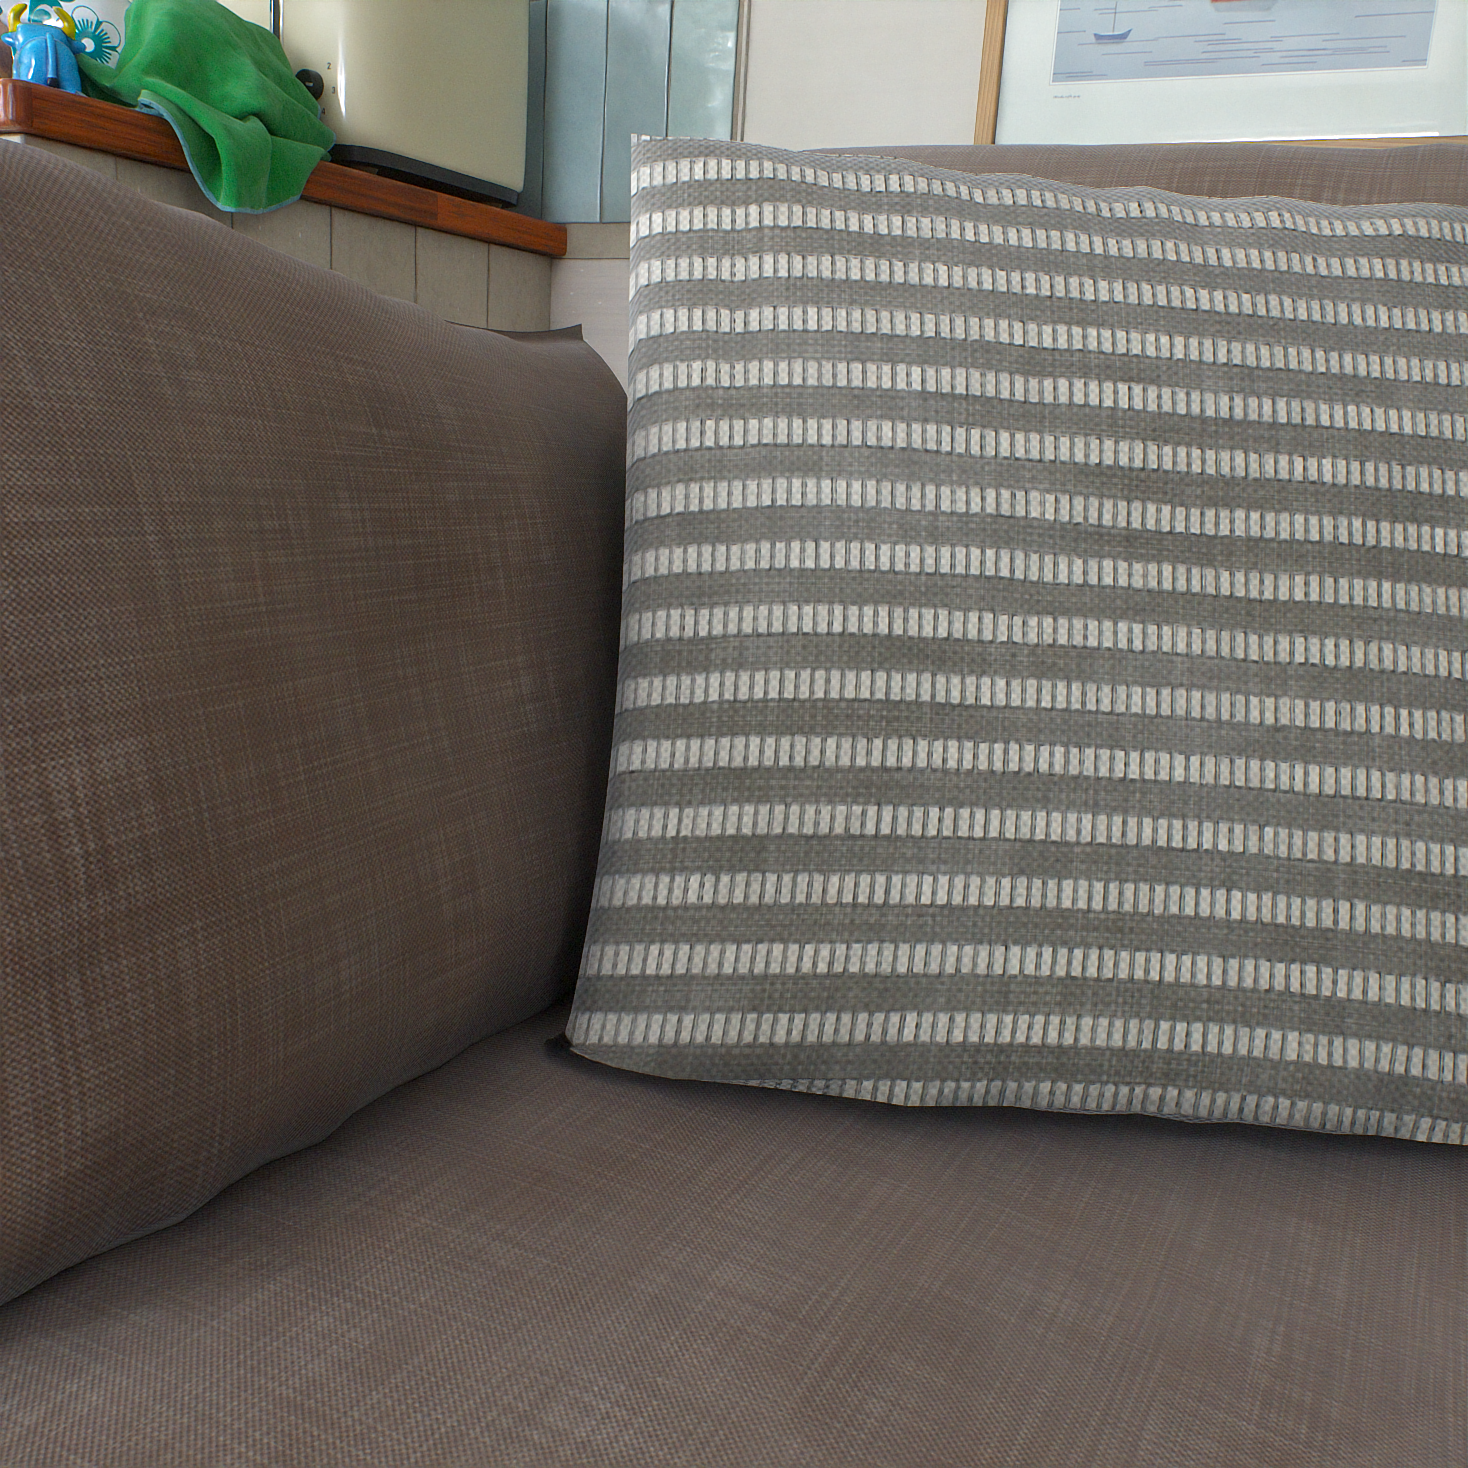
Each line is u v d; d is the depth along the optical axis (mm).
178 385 441
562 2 1326
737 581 570
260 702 454
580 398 692
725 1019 544
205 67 1007
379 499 515
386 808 506
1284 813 542
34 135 881
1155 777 543
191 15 1008
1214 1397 410
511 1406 377
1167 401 575
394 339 552
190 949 423
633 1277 434
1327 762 545
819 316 592
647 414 608
